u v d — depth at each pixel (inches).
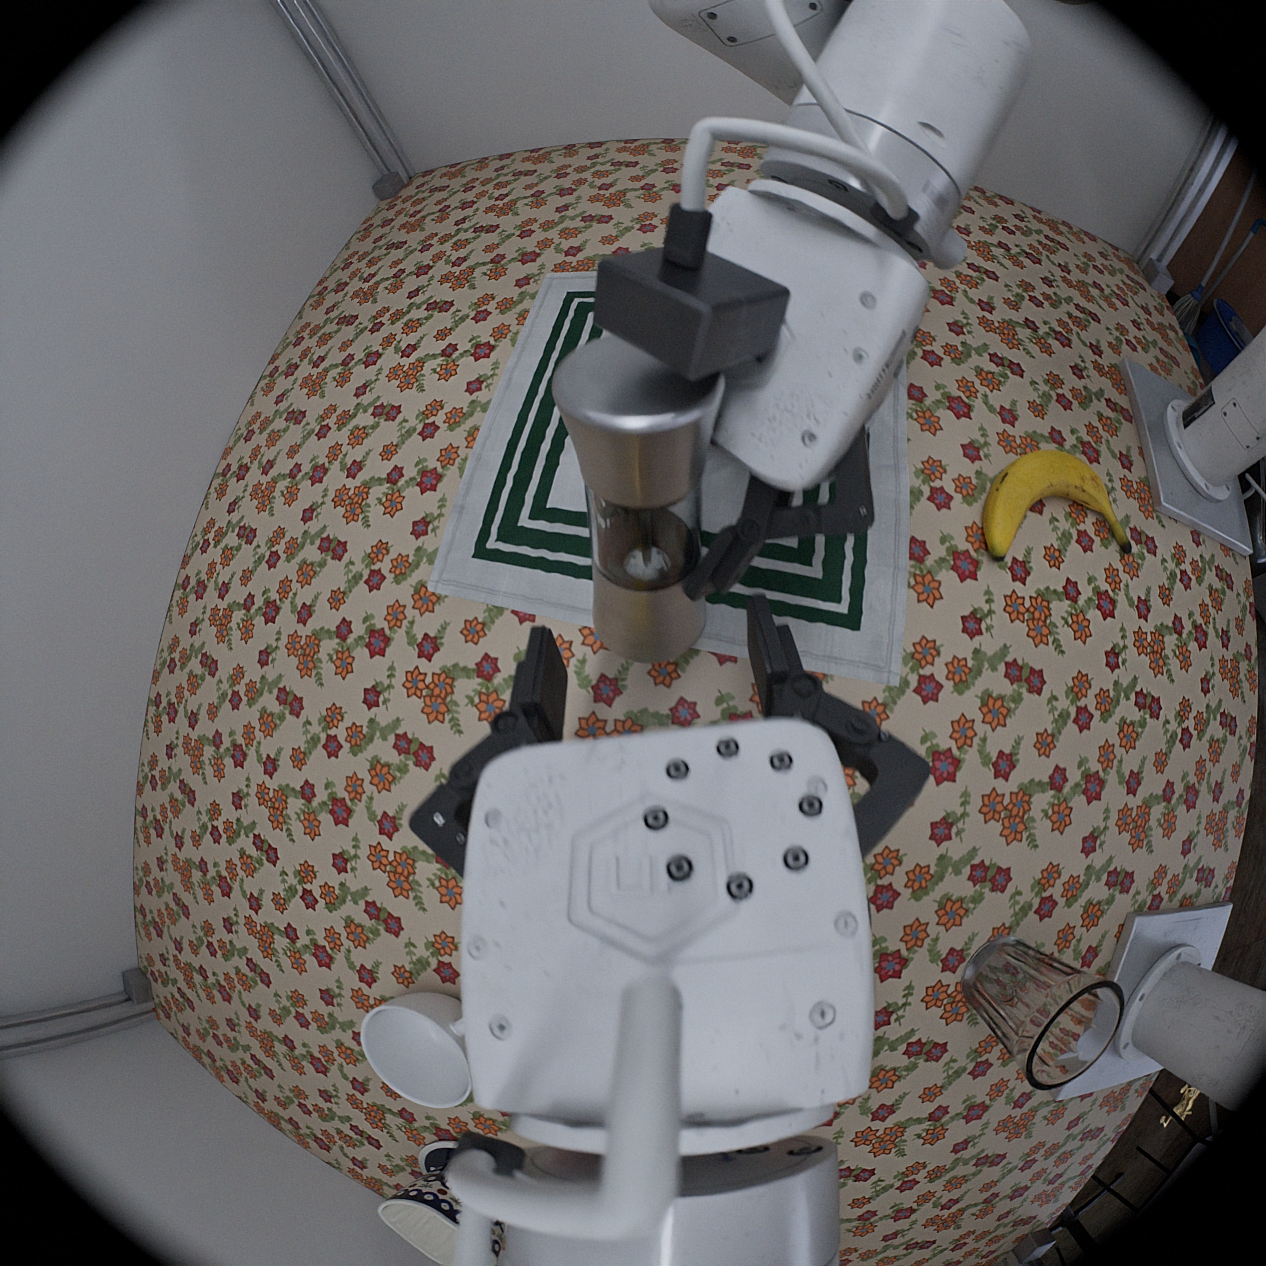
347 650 16.43
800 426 6.39
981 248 15.59
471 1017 3.46
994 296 14.96
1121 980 8.34
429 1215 8.82
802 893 3.75
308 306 22.28
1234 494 10.34
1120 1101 6.62
